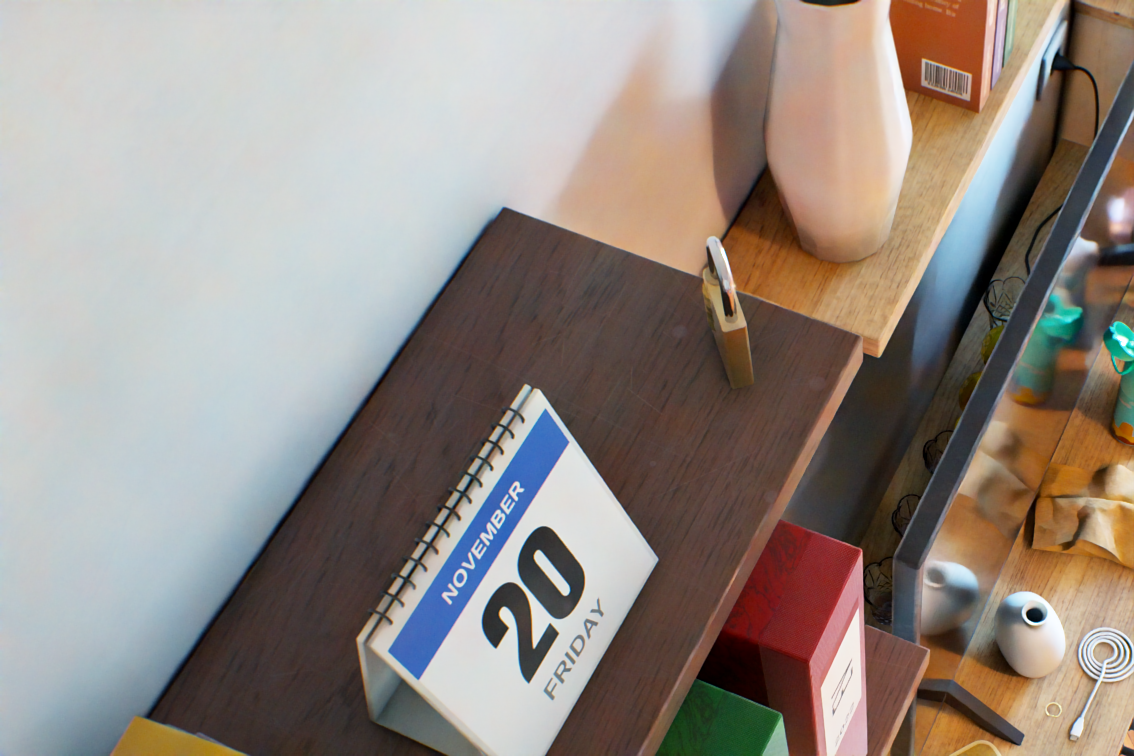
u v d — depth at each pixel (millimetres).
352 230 745
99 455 635
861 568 847
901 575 1353
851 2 1063
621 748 722
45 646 646
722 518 777
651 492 784
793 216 1160
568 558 701
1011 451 1614
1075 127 2383
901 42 1240
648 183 1048
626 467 790
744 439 798
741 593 820
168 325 646
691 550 769
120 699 707
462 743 721
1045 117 2304
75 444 619
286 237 699
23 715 649
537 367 817
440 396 809
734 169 1189
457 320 831
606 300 837
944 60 1238
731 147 1167
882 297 1189
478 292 839
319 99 685
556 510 686
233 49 622
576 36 882
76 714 682
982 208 2114
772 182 1239
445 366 817
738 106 1150
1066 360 1779
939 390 2147
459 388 811
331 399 781
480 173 837
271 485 759
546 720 714
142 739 646
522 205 894
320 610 753
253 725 726
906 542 1341
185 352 662
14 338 569
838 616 833
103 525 653
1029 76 2089
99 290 601
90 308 600
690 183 1117
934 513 1354
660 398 809
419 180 784
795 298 1188
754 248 1209
